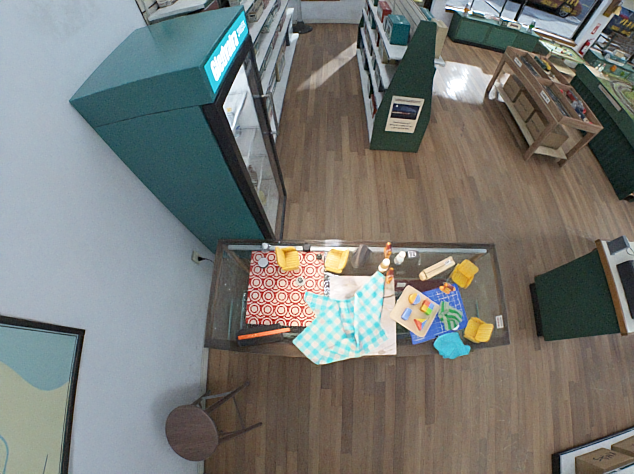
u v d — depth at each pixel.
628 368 1.604
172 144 0.913
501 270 2.124
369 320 1.085
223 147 0.953
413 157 2.653
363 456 1.572
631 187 2.203
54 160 0.622
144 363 1.126
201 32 0.728
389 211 2.388
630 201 2.370
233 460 1.559
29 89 0.481
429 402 1.718
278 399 1.772
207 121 0.835
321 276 1.181
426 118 2.208
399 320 1.073
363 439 1.629
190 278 1.722
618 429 1.389
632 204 2.420
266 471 1.530
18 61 0.426
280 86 3.045
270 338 1.014
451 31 3.937
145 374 1.118
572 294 1.491
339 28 4.091
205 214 1.473
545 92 2.106
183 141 0.904
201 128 0.849
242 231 1.689
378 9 1.996
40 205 0.586
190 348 1.653
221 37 0.711
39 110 0.531
